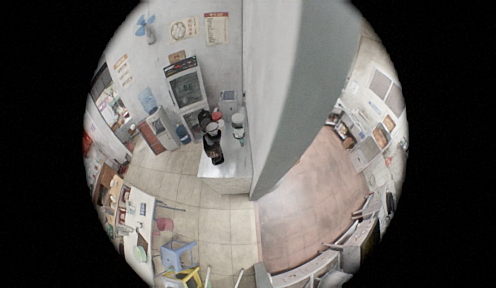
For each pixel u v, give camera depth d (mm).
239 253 707
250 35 377
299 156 257
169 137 1419
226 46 1167
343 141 1901
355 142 1532
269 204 1150
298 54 72
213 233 867
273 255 664
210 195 1215
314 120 150
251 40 366
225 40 1073
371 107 803
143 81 754
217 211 1076
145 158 1472
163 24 374
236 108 881
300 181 1336
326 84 94
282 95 141
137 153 1524
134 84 647
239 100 2130
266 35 154
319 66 77
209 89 1613
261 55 231
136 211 335
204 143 631
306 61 77
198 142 1846
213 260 600
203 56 1127
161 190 1118
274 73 160
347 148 1653
